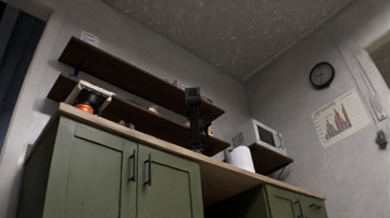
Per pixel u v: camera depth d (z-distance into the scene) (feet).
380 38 7.771
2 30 8.532
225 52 10.525
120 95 7.051
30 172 4.021
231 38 10.004
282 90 10.244
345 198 7.111
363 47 8.123
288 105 9.807
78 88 4.597
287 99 9.929
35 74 5.603
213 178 5.437
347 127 7.793
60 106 3.481
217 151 7.841
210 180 5.504
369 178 6.776
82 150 3.502
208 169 5.096
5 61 11.079
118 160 3.801
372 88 7.521
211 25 9.499
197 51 10.402
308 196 6.893
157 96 7.509
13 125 4.769
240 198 6.158
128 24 8.732
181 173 4.458
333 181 7.577
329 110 8.460
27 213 3.371
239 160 6.277
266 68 11.252
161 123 6.593
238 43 10.208
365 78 7.795
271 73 10.951
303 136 8.910
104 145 3.746
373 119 7.225
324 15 9.293
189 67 9.821
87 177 3.363
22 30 9.959
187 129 6.865
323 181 7.823
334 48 9.012
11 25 8.437
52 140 3.375
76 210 3.052
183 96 7.584
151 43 9.041
